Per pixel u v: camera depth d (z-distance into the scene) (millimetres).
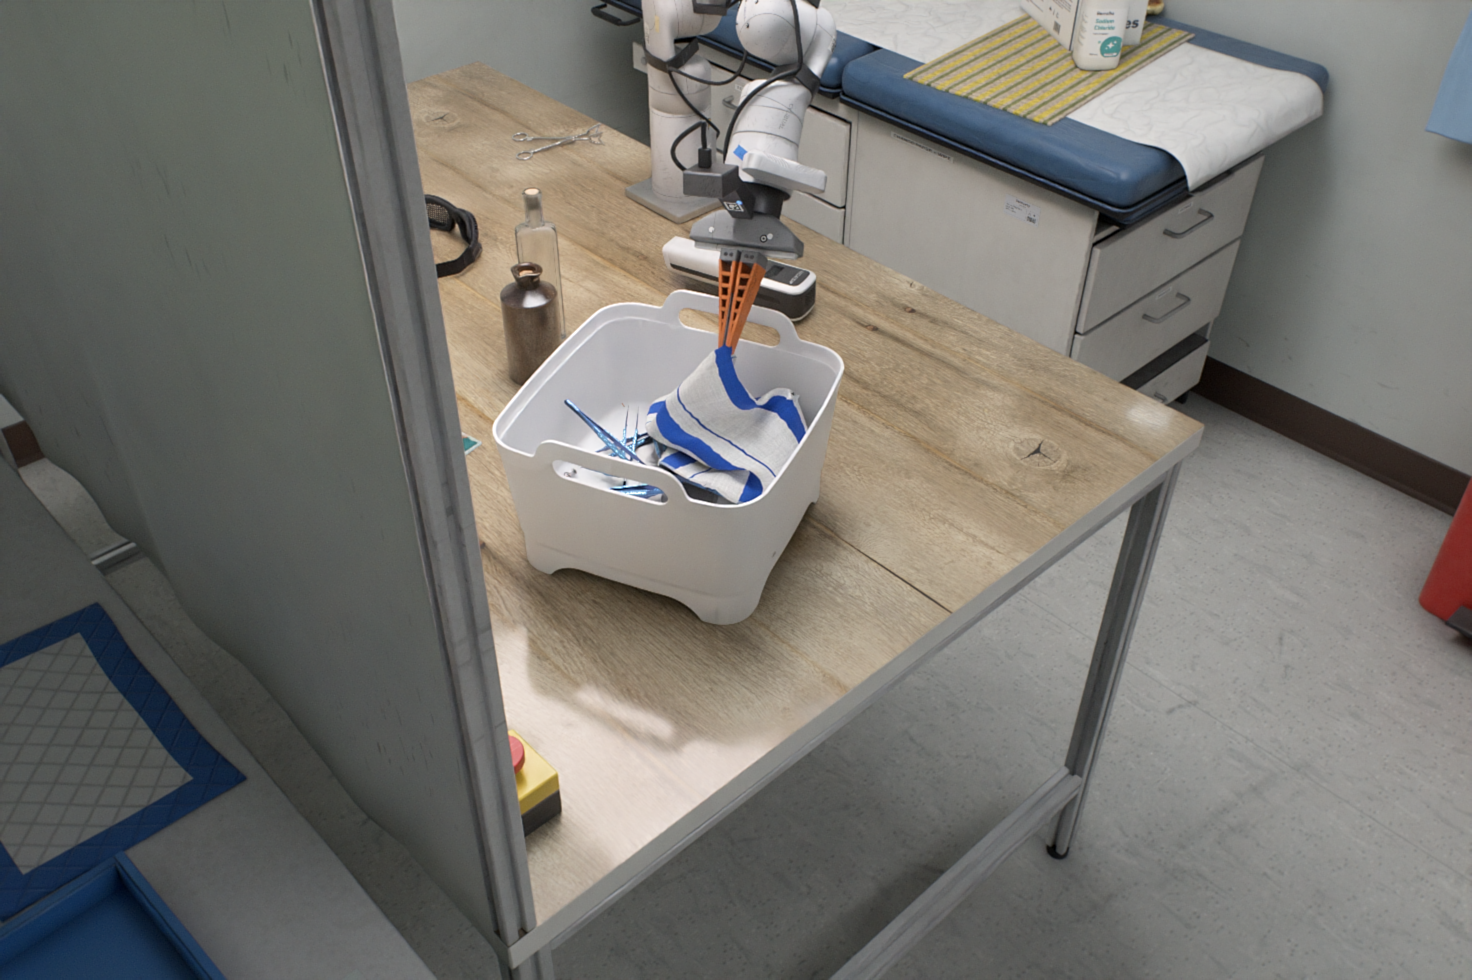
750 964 2019
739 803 1262
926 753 2330
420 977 1013
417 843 1119
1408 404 2800
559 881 1124
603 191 2085
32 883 1075
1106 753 2332
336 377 773
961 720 2387
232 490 1037
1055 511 1495
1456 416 2736
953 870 1894
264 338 821
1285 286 2888
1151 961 2028
